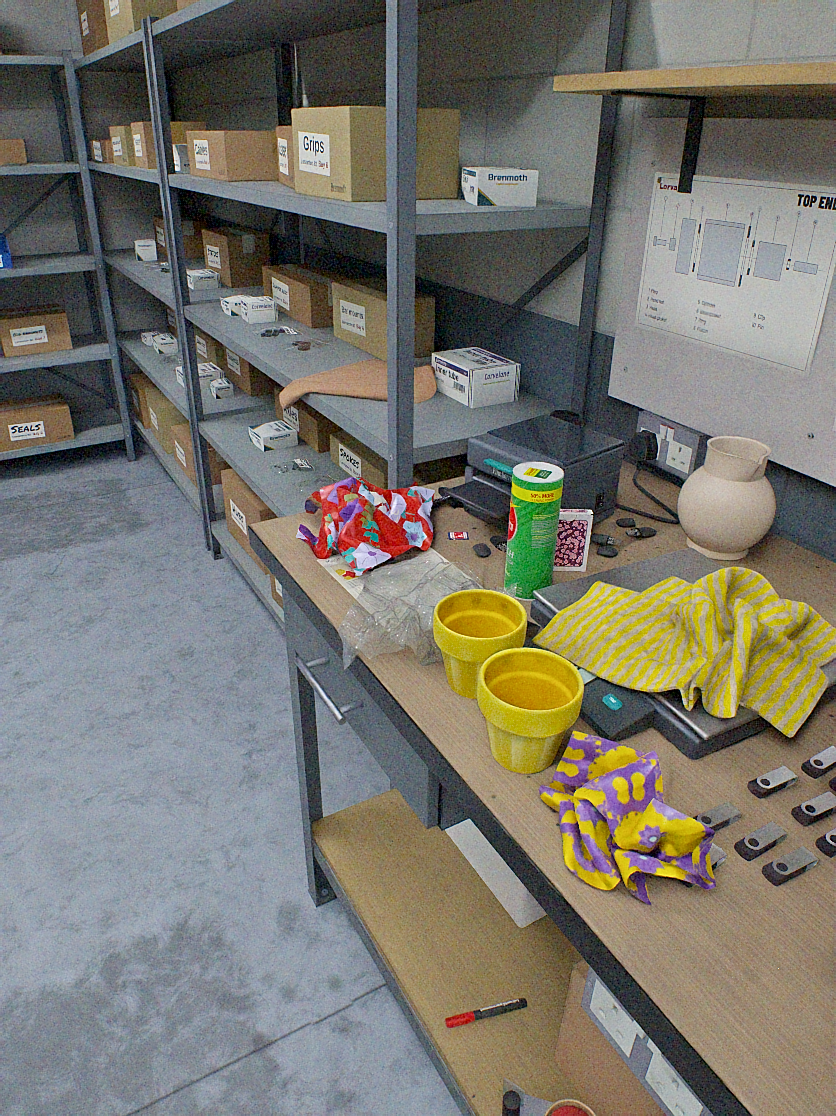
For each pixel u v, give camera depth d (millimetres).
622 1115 1026
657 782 676
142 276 3038
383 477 2107
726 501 1105
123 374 4013
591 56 1360
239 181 1993
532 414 1596
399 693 883
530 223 1336
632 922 627
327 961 1538
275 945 1566
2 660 2391
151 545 3064
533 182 1366
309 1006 1455
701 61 1172
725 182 1148
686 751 788
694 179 1195
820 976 584
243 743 2088
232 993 1474
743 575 884
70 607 2662
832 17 985
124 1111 1281
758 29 1079
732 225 1157
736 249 1162
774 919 629
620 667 860
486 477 1247
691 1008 563
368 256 2272
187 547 3053
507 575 1064
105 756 2034
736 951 604
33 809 1868
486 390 1621
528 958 1316
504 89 1583
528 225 1336
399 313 1282
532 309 1677
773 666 831
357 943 1574
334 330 2162
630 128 1326
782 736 825
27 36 3234
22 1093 1299
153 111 2291
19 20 3195
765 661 831
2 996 1452
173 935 1581
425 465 1971
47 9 3227
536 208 1356
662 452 1388
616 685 854
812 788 758
